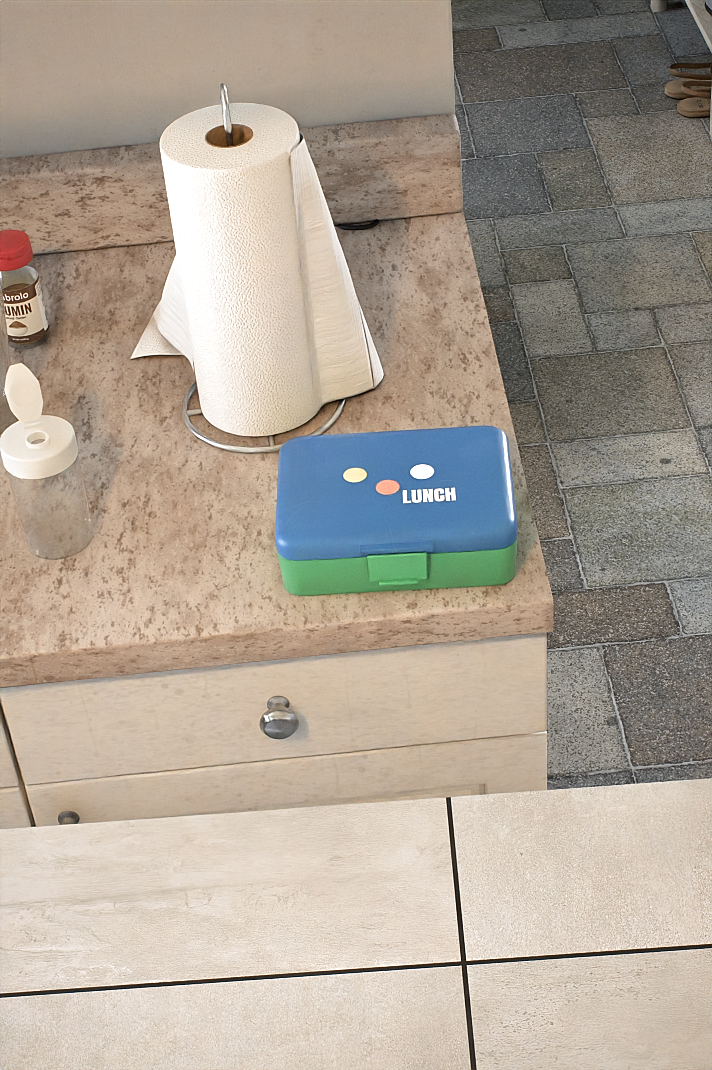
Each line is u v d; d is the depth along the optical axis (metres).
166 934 1.363
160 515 1.618
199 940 1.357
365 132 1.924
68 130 1.929
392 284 1.879
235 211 1.530
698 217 3.666
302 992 1.315
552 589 2.855
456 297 1.852
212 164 1.513
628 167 3.839
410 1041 1.277
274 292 1.591
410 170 1.935
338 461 1.557
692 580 2.848
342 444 1.575
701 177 3.786
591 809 1.426
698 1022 1.272
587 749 2.593
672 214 3.682
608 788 1.441
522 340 3.381
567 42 4.306
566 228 3.670
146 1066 1.277
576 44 4.295
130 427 1.722
